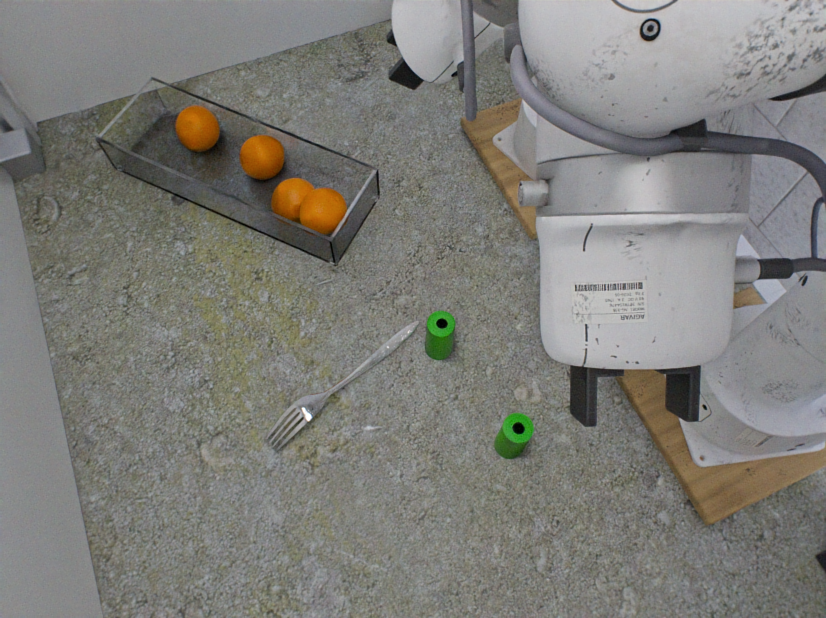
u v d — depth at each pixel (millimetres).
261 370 655
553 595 566
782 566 580
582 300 233
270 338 671
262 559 576
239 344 667
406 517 594
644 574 575
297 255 716
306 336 673
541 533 589
